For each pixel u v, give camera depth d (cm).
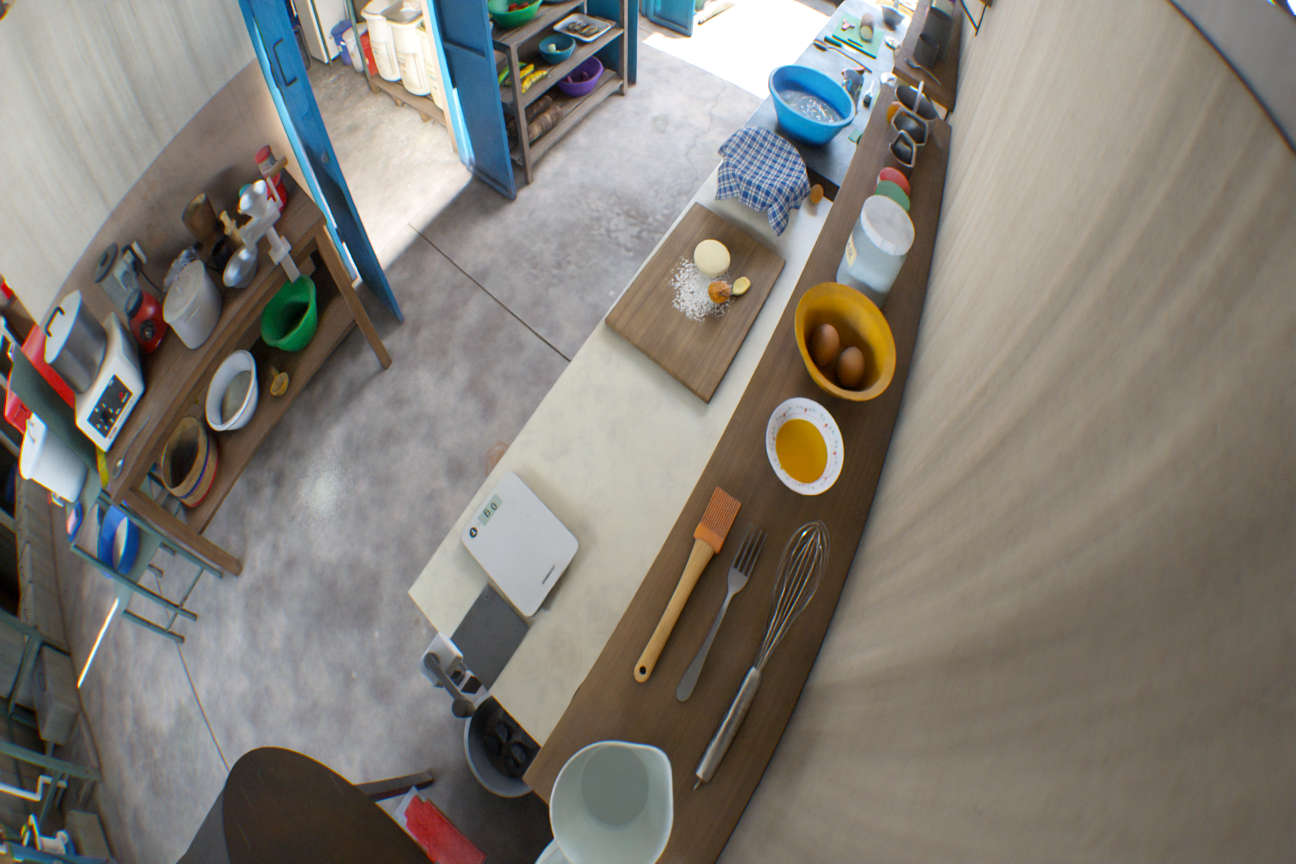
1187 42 10.0
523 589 88.2
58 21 48.4
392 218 257.5
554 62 255.1
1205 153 9.1
